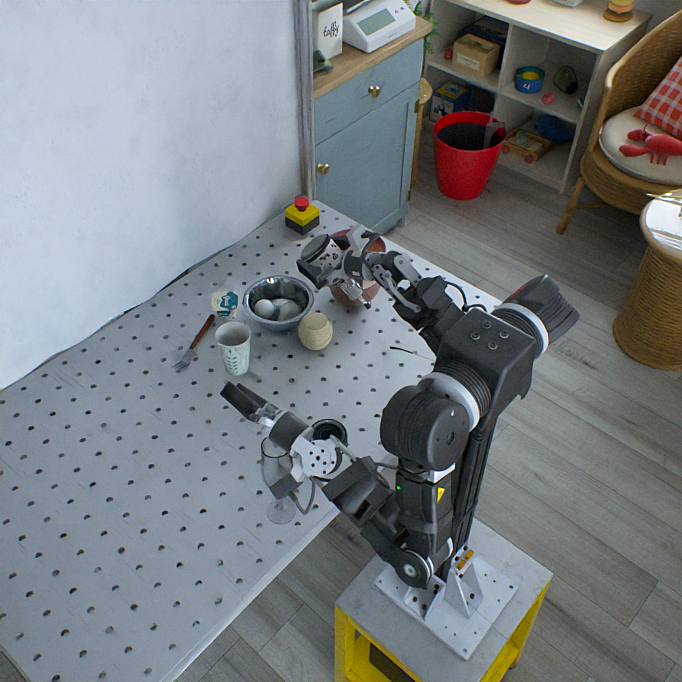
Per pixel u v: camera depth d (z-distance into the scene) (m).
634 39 3.146
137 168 1.708
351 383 1.745
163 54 1.623
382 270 1.408
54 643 1.355
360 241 1.428
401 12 2.586
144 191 1.756
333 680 2.025
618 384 2.700
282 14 1.820
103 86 1.543
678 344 2.654
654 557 2.266
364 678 1.881
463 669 1.576
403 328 1.864
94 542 1.479
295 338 1.840
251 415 1.188
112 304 1.860
